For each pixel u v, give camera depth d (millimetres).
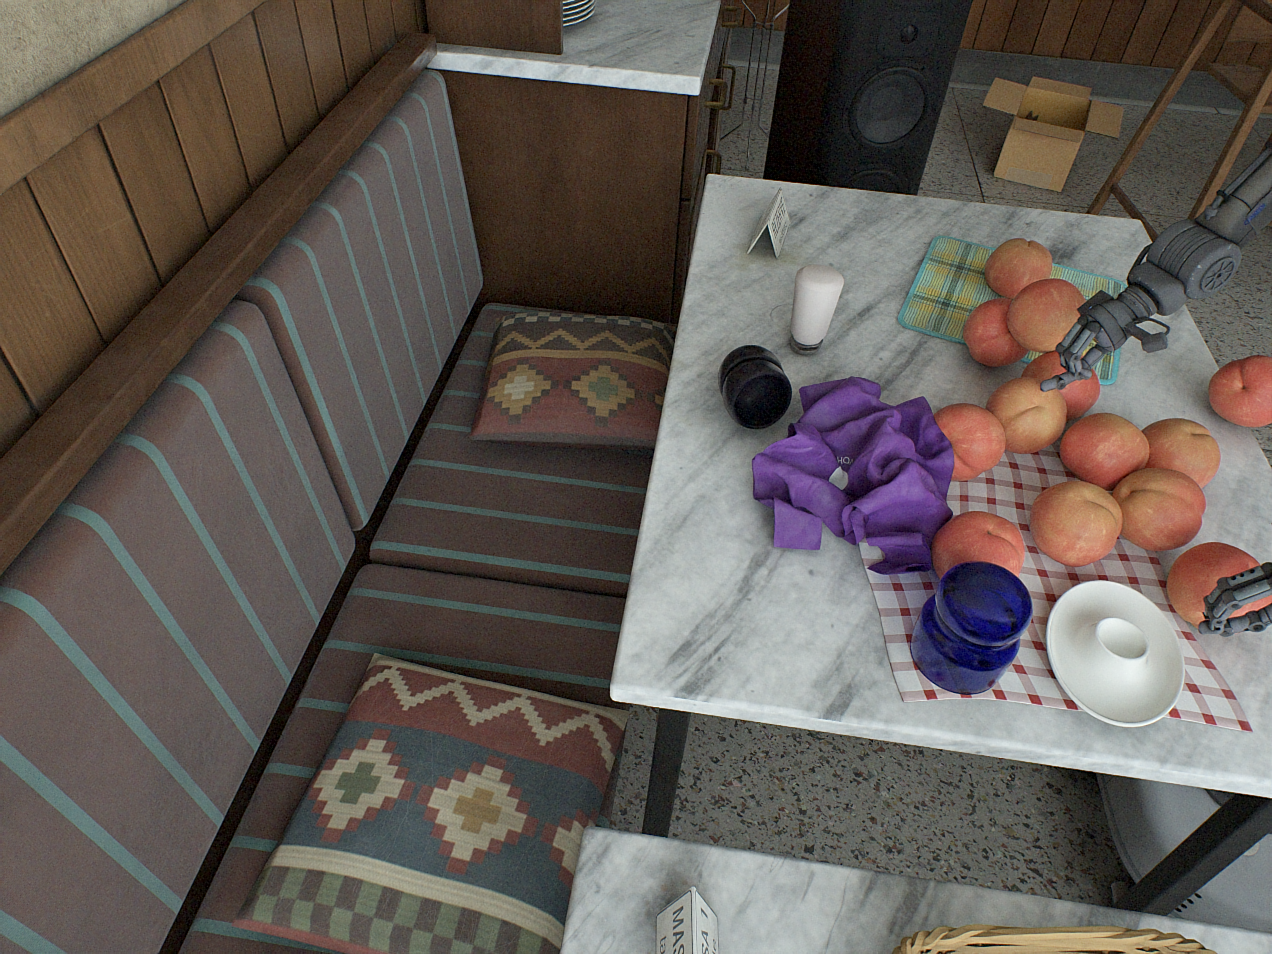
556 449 1392
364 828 865
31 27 677
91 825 726
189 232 908
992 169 3197
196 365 841
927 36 1545
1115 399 1073
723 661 783
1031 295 989
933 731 745
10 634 636
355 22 1219
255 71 990
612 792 1015
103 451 726
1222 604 719
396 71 1243
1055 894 1391
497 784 907
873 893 648
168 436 791
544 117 1503
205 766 877
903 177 1735
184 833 851
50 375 743
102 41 753
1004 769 1538
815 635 808
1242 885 1155
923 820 1466
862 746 1556
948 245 1307
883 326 1159
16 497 651
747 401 1011
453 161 1439
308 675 1167
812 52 1705
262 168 1030
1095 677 777
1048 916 642
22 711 649
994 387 1079
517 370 1389
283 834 900
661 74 1412
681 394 1042
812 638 805
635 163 1538
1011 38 3632
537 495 1320
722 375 989
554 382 1365
